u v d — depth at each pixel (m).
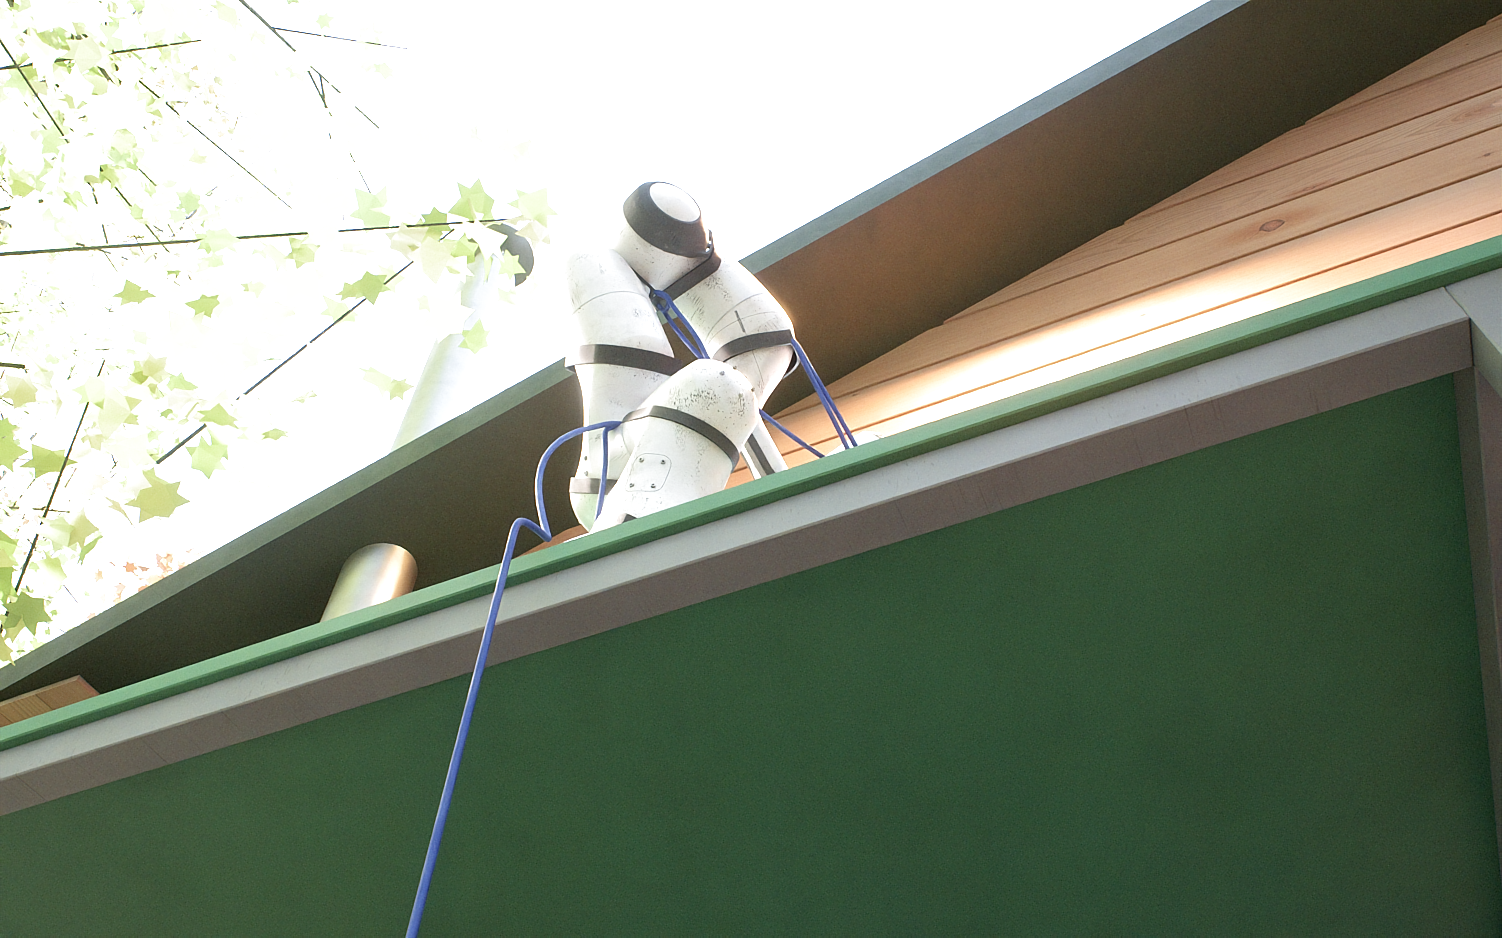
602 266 1.443
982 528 0.964
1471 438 0.874
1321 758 1.126
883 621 1.027
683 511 0.970
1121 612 1.017
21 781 1.107
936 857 1.226
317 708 1.042
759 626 1.033
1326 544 0.969
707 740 1.122
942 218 3.424
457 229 3.269
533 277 3.423
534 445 3.428
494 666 1.067
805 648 1.048
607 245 1.528
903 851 1.220
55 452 3.104
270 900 1.287
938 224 3.430
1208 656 1.047
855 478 0.929
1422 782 1.144
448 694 1.089
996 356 3.353
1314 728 1.101
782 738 1.119
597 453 1.357
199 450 3.472
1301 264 3.108
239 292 4.049
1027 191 3.454
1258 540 0.967
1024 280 3.575
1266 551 0.974
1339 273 3.021
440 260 3.113
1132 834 1.198
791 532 0.915
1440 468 0.922
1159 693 1.076
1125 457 0.868
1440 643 1.034
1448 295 0.818
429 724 1.114
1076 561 0.983
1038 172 3.434
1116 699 1.081
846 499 0.915
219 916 1.307
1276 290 3.072
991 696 1.081
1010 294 3.550
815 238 3.360
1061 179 3.464
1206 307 3.136
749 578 0.944
